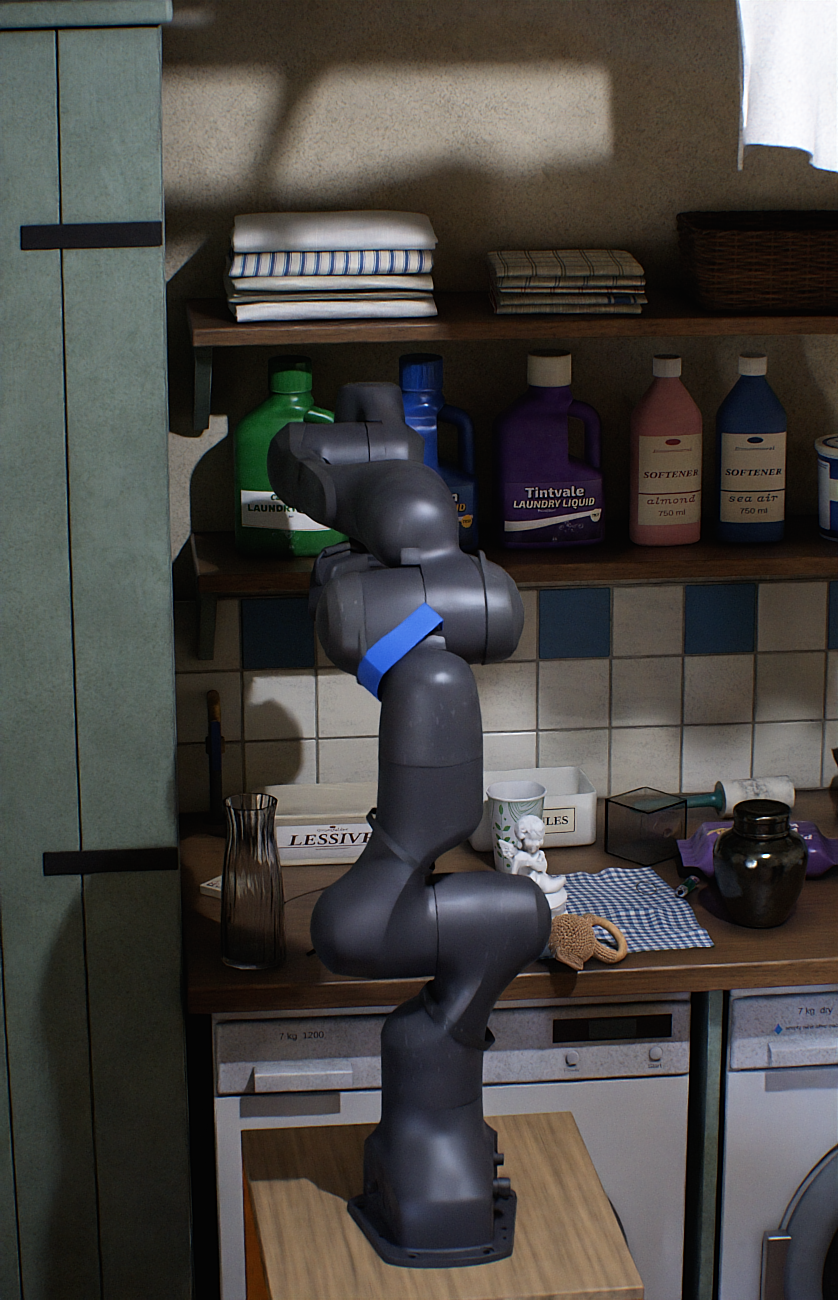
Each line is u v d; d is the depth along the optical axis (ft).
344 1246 11.153
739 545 13.866
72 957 12.549
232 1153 12.942
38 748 12.289
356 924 10.960
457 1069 11.151
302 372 13.507
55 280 11.779
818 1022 13.044
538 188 13.865
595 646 14.459
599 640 14.453
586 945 12.571
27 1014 12.597
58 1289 12.960
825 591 14.502
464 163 13.798
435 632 10.956
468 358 14.049
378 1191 11.316
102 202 11.716
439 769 10.811
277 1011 12.776
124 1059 12.698
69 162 11.659
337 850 13.820
